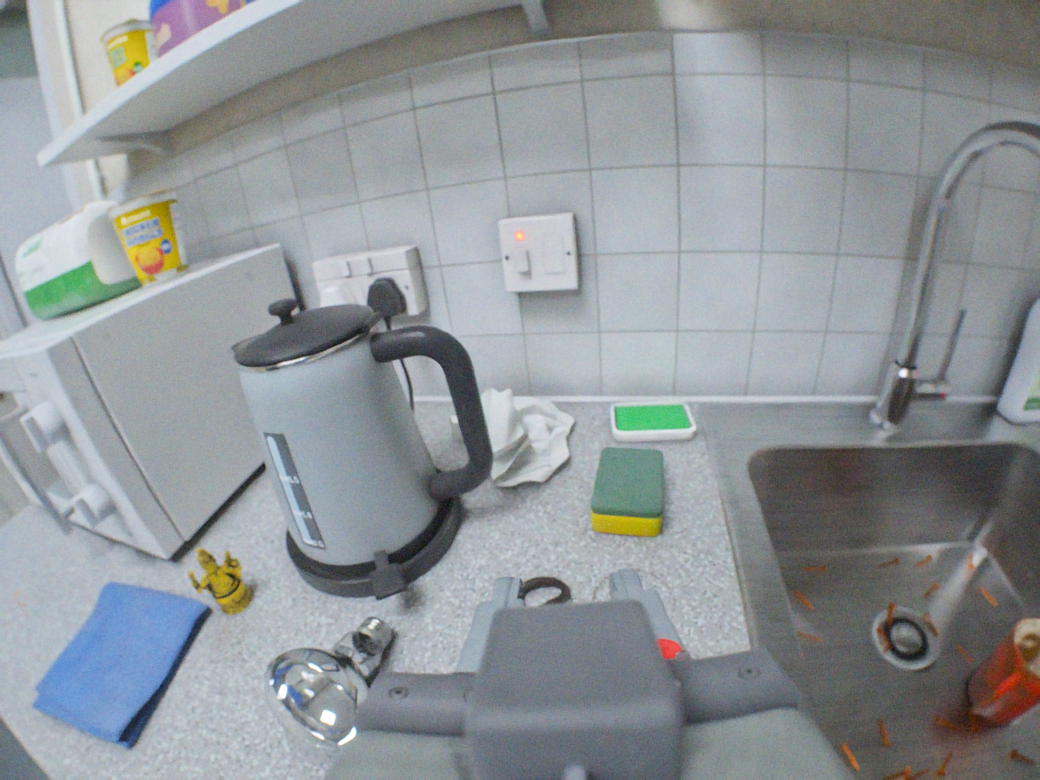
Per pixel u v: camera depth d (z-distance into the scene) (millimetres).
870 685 329
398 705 81
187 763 214
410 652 301
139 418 359
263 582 371
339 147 496
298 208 550
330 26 351
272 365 277
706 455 462
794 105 364
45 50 473
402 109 459
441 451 537
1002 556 377
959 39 268
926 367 456
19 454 311
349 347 300
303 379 284
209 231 597
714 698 72
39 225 1038
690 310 509
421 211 521
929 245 337
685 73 378
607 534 386
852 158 372
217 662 292
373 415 321
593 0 366
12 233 949
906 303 428
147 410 368
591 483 451
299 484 313
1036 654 239
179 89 384
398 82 443
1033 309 340
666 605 310
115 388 332
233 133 508
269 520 452
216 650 303
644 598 137
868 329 458
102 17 436
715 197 437
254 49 352
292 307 314
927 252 341
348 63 447
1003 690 217
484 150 468
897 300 430
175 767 210
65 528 356
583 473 467
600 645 67
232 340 483
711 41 354
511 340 584
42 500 333
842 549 486
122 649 283
